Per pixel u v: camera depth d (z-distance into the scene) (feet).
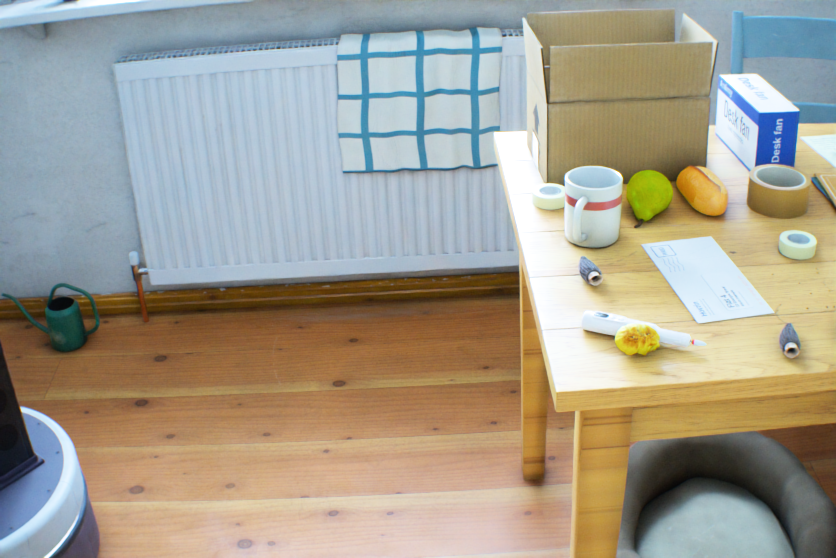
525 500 6.962
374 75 8.024
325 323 9.040
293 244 8.724
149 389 8.246
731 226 5.044
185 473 7.315
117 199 8.807
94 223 8.908
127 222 8.918
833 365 3.966
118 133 8.512
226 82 8.026
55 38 8.072
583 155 5.400
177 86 8.003
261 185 8.451
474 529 6.735
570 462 7.289
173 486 7.189
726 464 6.687
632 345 4.043
